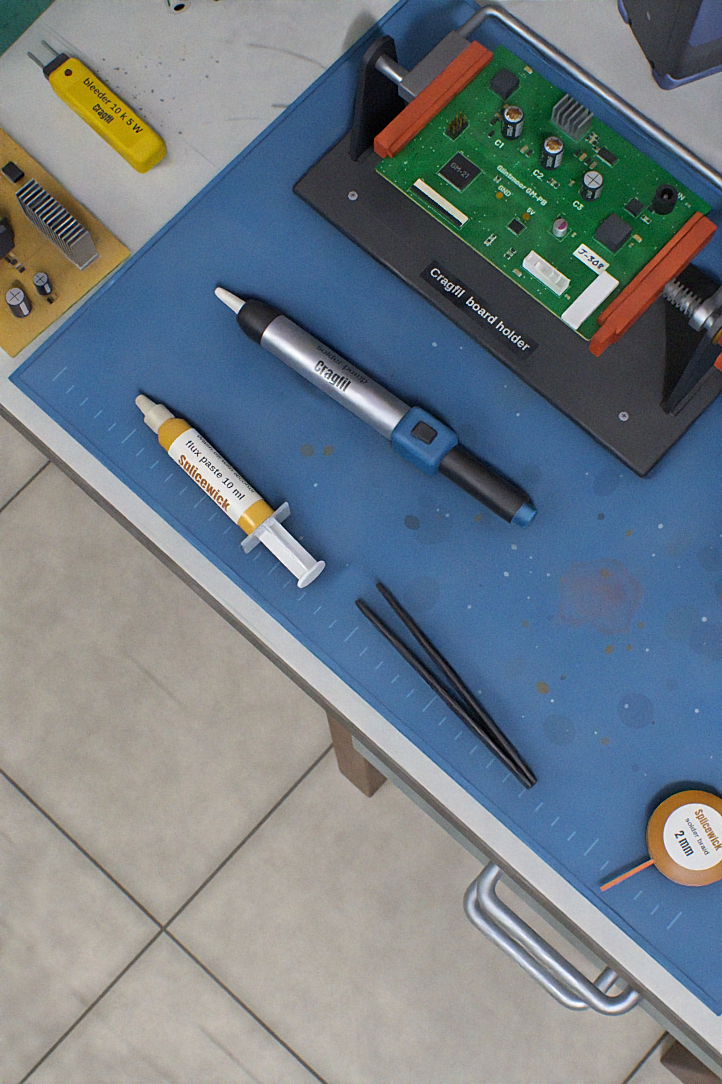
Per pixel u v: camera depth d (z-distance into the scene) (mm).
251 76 842
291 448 780
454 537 766
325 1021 1414
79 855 1458
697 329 707
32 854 1459
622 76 838
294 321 798
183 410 786
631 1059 1400
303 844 1458
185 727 1490
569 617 754
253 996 1421
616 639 750
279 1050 1408
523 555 763
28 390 790
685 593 756
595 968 1423
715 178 726
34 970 1430
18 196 792
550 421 781
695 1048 970
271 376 790
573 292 713
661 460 775
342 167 812
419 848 1455
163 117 836
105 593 1528
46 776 1479
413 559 763
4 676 1506
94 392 790
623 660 747
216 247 811
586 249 718
